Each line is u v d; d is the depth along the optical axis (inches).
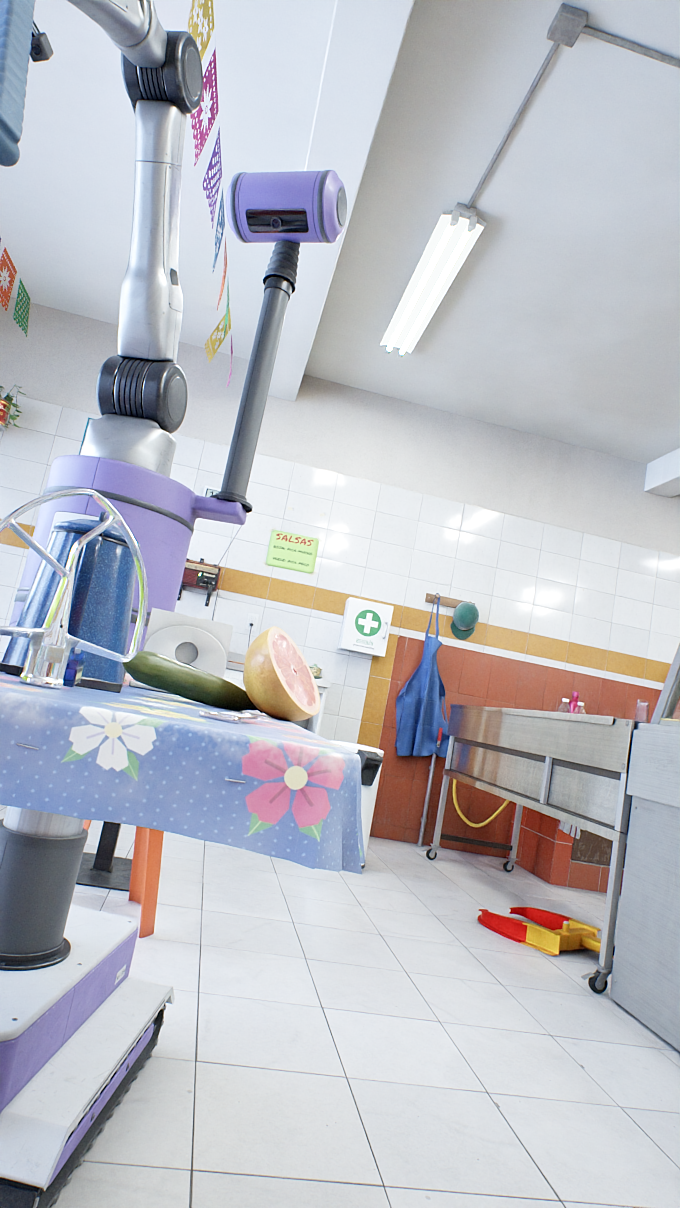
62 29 97.94
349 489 185.12
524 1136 54.27
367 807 137.04
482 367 166.64
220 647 38.07
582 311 138.43
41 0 94.18
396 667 181.31
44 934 47.16
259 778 14.55
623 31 83.93
